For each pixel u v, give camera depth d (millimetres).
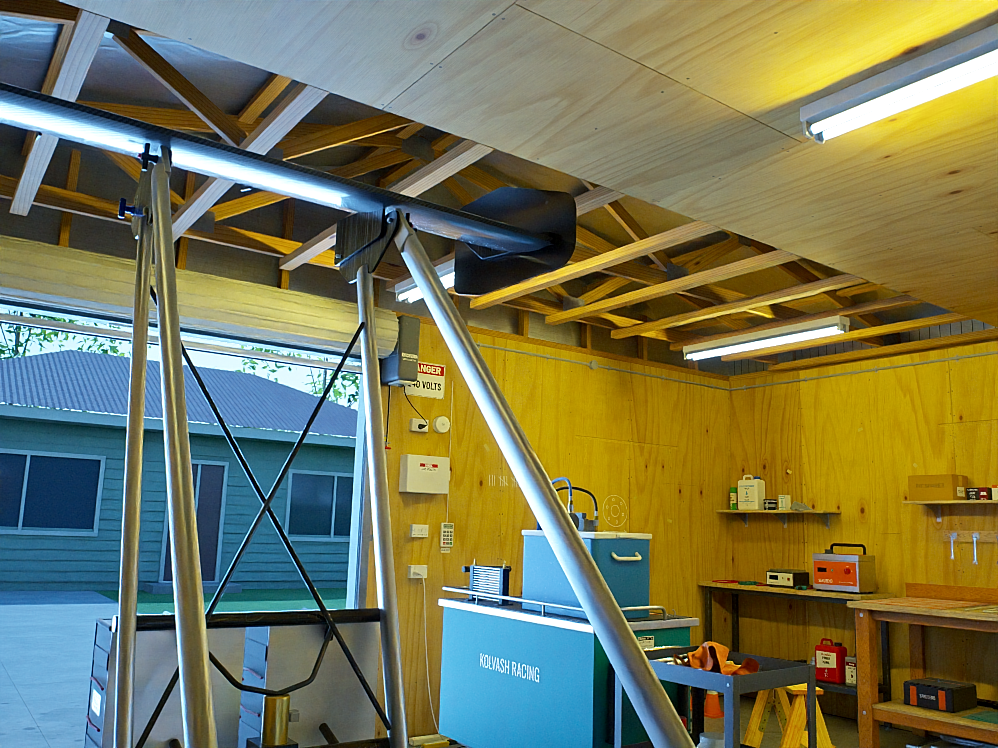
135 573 1229
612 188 3161
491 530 5522
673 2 2019
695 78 2362
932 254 3767
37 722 5032
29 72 3463
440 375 5444
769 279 5734
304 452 15944
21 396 13063
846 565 5655
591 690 3226
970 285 4211
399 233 1636
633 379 6491
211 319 4342
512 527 5626
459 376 5533
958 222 3368
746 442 6948
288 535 15553
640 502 6362
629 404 6429
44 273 3856
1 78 3466
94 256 4037
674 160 2900
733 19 2077
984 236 3513
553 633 3453
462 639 3983
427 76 2400
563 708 3341
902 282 4204
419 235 5588
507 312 5944
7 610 10385
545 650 3480
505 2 2042
